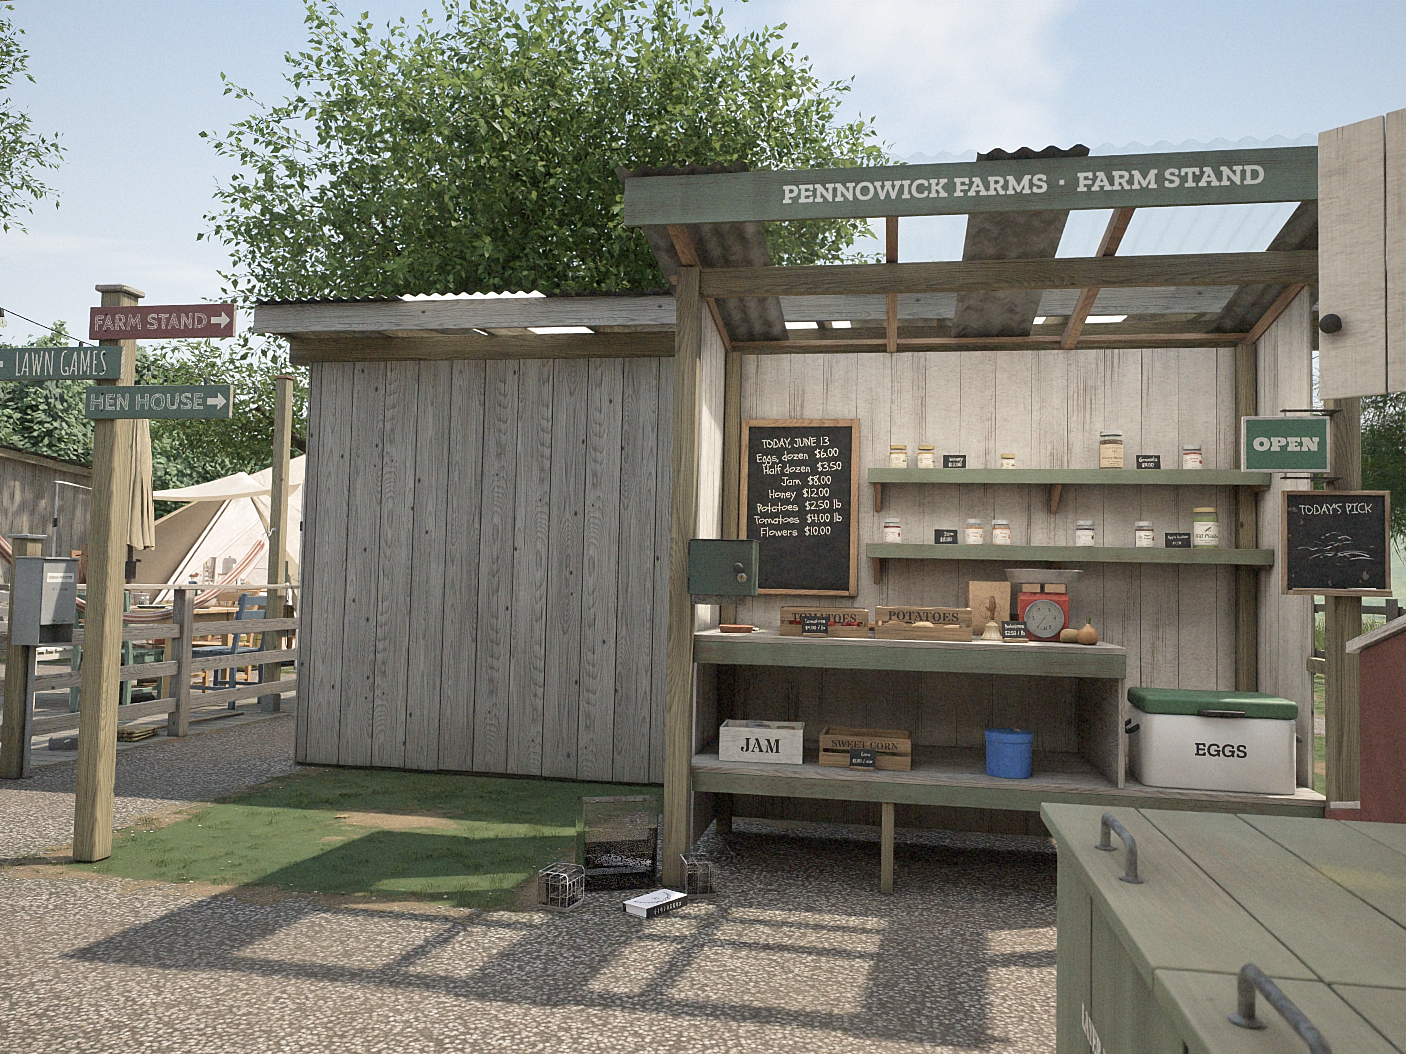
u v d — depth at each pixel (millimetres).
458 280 16146
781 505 4484
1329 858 1064
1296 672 3689
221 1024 2449
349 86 16651
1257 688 4079
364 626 5712
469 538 5630
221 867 3751
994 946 3108
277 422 7968
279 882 3586
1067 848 1108
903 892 3634
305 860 3867
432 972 2800
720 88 17211
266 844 4081
